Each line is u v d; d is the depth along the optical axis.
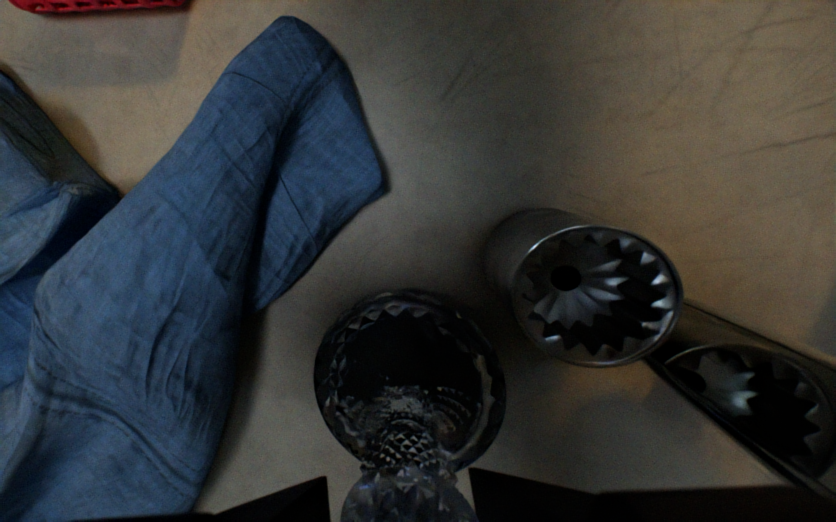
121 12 0.191
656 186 0.164
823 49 0.153
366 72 0.177
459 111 0.172
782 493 0.052
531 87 0.167
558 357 0.131
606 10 0.161
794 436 0.089
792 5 0.153
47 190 0.163
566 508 0.074
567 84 0.165
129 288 0.140
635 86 0.162
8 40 0.202
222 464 0.207
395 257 0.183
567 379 0.177
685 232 0.164
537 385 0.179
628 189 0.166
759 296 0.163
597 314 0.147
